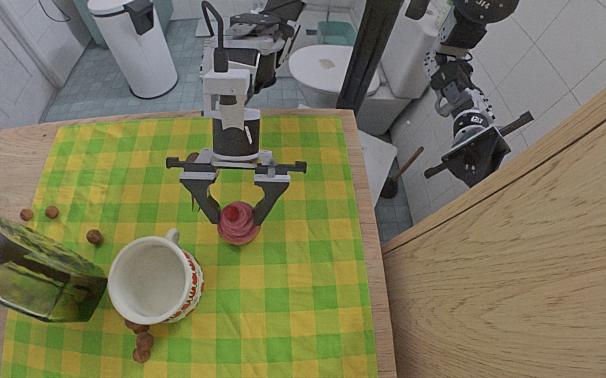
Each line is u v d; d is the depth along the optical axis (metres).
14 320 0.304
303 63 1.211
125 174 0.425
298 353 0.330
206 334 0.332
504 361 0.183
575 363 0.119
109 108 1.611
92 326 0.319
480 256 0.230
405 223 1.387
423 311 0.328
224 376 0.310
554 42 0.513
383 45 0.477
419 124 1.287
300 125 0.490
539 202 0.164
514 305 0.182
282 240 0.396
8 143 0.440
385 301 0.366
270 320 0.346
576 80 0.474
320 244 0.397
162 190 0.417
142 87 1.551
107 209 0.396
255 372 0.316
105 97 1.654
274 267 0.378
